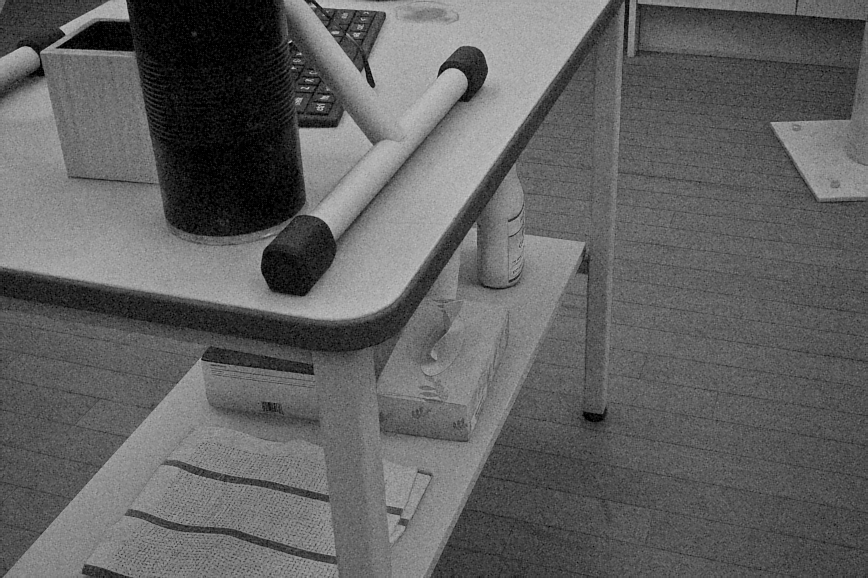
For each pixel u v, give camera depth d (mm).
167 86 703
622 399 1809
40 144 916
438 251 745
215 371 1305
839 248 2191
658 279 2120
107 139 831
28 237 778
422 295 725
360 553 816
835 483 1616
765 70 3020
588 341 1690
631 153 2602
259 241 758
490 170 843
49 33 1058
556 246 1632
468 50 961
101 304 727
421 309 1406
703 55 3135
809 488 1610
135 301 715
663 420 1758
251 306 688
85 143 838
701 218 2319
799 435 1712
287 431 1291
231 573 1088
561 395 1825
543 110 963
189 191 739
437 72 1017
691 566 1491
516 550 1531
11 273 742
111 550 1117
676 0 3021
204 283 714
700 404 1789
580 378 1862
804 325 1967
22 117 969
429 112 871
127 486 1219
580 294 2086
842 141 2585
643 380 1850
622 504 1600
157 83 706
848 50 2997
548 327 1472
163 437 1290
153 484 1203
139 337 2023
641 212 2352
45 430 1800
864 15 2875
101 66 800
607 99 1484
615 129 1504
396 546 1126
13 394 1888
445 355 1316
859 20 2948
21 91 1024
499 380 1358
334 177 838
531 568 1501
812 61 3042
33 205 820
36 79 1049
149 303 711
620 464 1674
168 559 1109
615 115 1493
